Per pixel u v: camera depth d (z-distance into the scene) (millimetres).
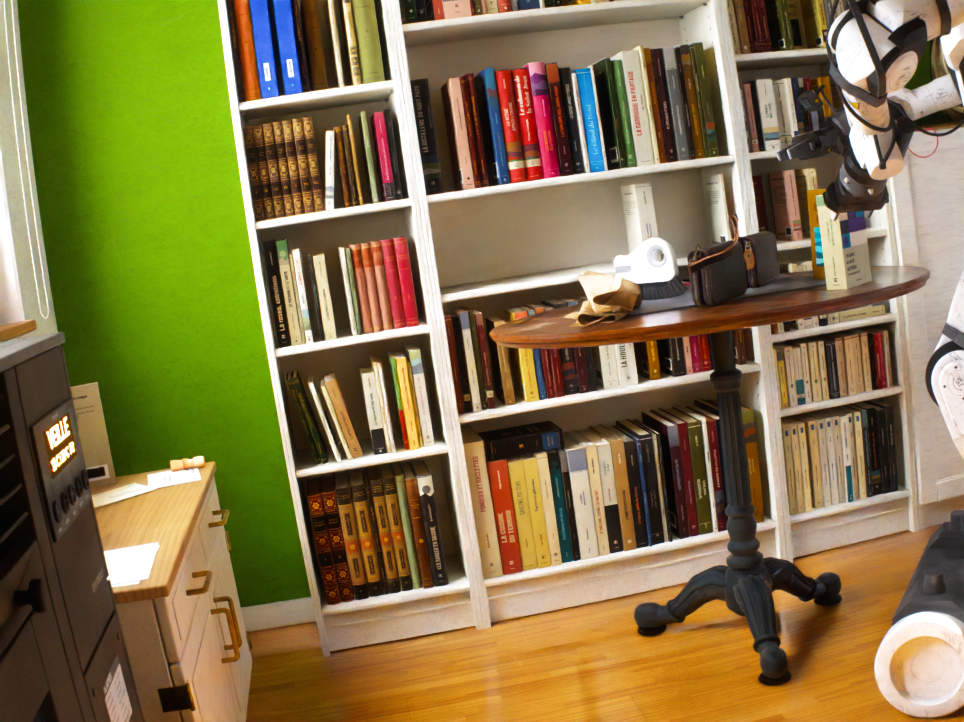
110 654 1112
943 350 1992
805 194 2833
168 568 1677
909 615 1925
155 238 2783
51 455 1013
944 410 1986
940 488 2890
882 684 1925
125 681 1152
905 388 2864
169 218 2784
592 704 2220
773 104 2755
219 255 2815
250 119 2761
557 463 2750
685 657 2380
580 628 2645
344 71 2814
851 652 2249
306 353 2865
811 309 2022
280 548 2910
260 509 2892
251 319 2844
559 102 2666
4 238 2415
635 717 2132
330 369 2879
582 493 2761
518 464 2732
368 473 2766
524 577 2740
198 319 2821
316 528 2668
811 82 2819
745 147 2729
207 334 2828
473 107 2643
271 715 2356
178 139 2769
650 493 2796
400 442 2794
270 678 2570
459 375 2722
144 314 2796
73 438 1115
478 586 2719
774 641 2228
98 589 1121
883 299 2100
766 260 2403
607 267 2776
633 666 2378
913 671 1911
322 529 2670
